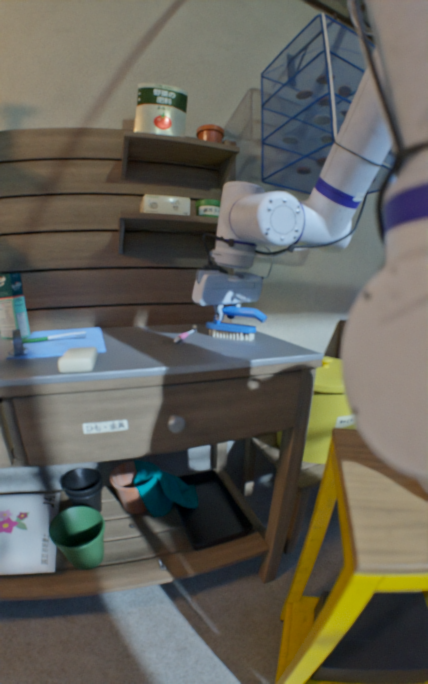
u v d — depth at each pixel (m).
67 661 0.431
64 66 0.609
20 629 0.479
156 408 0.469
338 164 0.422
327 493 0.473
